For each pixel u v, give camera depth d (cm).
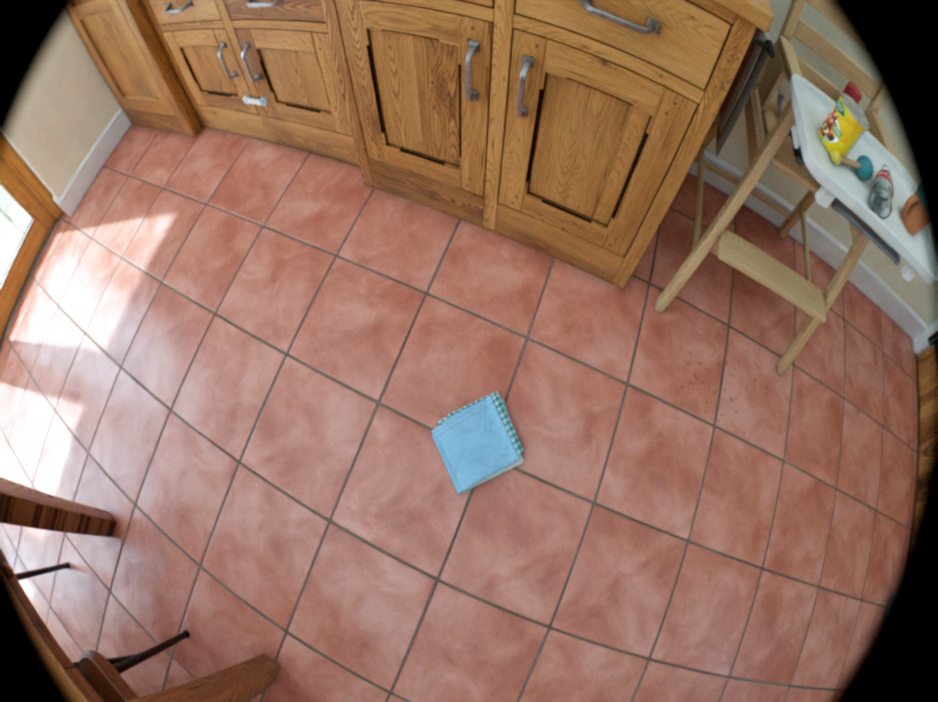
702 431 113.7
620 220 104.7
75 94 123.8
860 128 45.4
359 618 100.6
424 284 129.5
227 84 129.4
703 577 100.4
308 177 144.2
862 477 104.3
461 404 118.2
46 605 93.5
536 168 105.0
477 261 131.7
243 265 133.6
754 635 92.7
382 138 118.1
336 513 109.4
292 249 134.8
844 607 90.1
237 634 97.8
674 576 101.3
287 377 121.3
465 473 110.9
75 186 145.0
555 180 105.5
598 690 92.4
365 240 134.9
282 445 115.2
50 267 140.1
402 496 110.8
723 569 100.6
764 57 60.4
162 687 89.9
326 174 144.3
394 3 77.0
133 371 122.7
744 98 71.2
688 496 108.0
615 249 114.8
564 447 113.9
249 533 107.3
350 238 135.3
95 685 50.8
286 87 122.3
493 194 119.6
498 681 94.8
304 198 141.2
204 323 127.5
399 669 96.4
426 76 93.5
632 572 102.5
